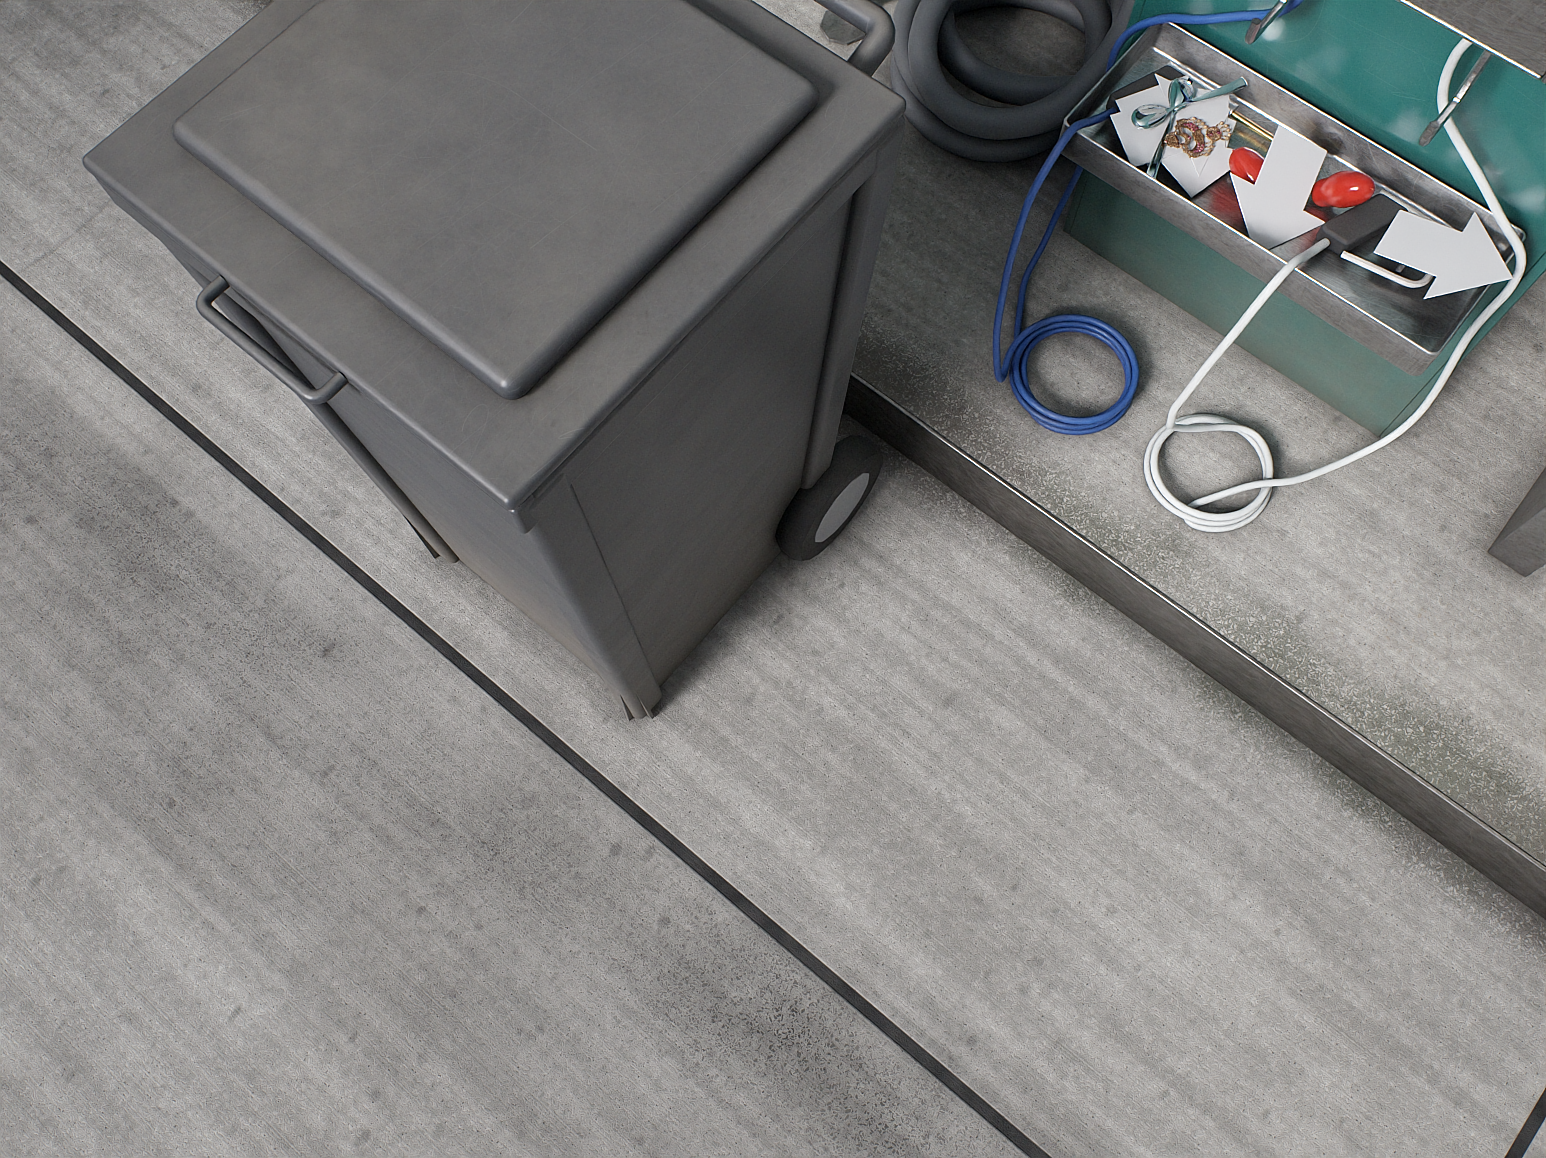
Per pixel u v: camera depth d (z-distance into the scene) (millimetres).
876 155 1145
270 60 1114
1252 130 1535
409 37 1121
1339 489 1844
